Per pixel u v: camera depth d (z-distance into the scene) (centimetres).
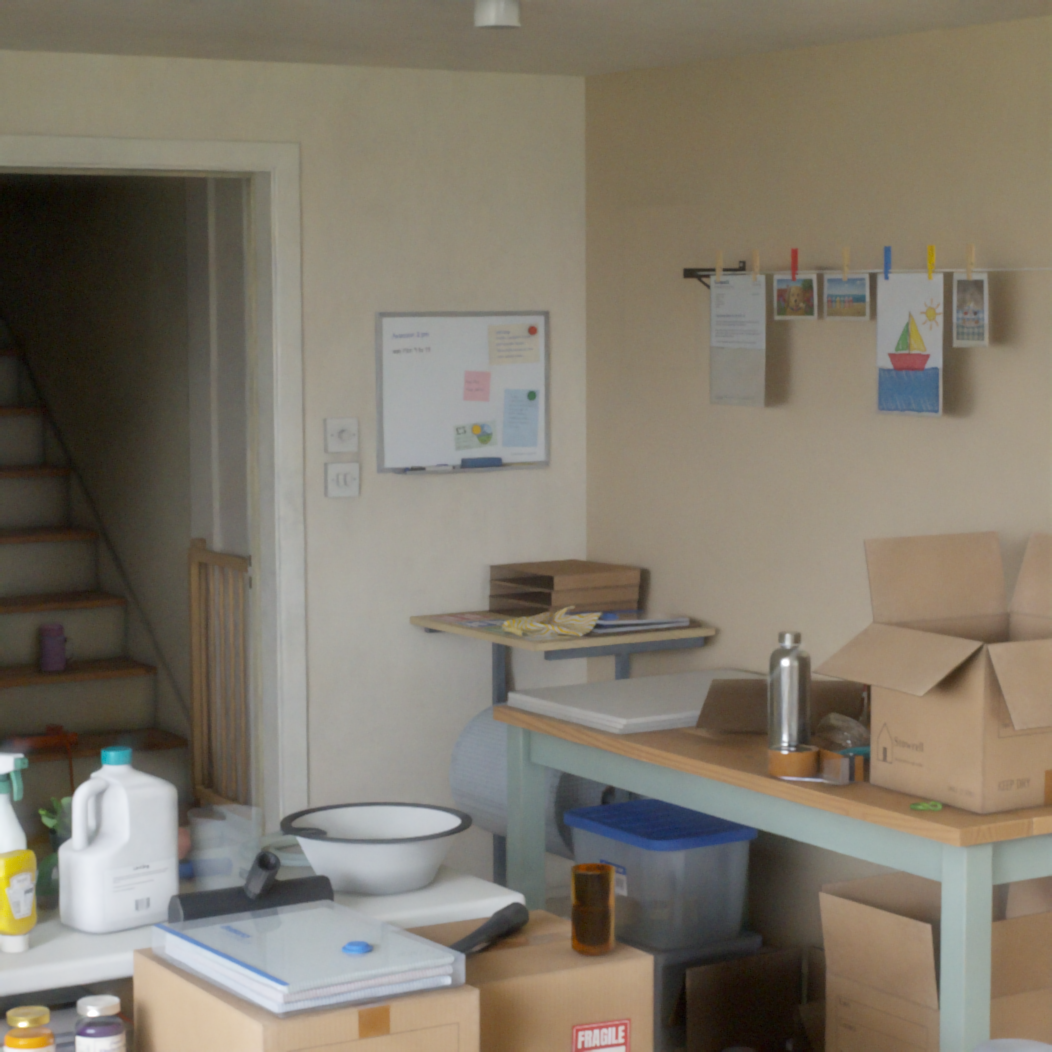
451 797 658.4
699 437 627.7
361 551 639.2
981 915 451.3
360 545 638.9
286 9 500.1
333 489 630.9
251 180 624.9
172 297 764.9
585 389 670.0
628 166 647.7
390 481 641.9
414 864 414.4
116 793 393.2
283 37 555.7
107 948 382.7
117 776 393.8
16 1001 409.6
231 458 740.2
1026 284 526.1
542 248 659.8
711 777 507.8
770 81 595.8
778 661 500.5
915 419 558.2
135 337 790.4
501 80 649.6
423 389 643.6
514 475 660.7
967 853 448.4
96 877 389.6
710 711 536.7
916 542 490.2
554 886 677.1
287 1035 340.4
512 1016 369.4
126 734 776.4
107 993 630.1
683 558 636.2
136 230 785.4
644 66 632.9
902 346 537.6
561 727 554.7
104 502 818.8
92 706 777.5
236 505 739.0
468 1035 354.7
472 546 655.8
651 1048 381.8
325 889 401.8
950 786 464.7
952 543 494.4
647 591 650.6
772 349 600.7
